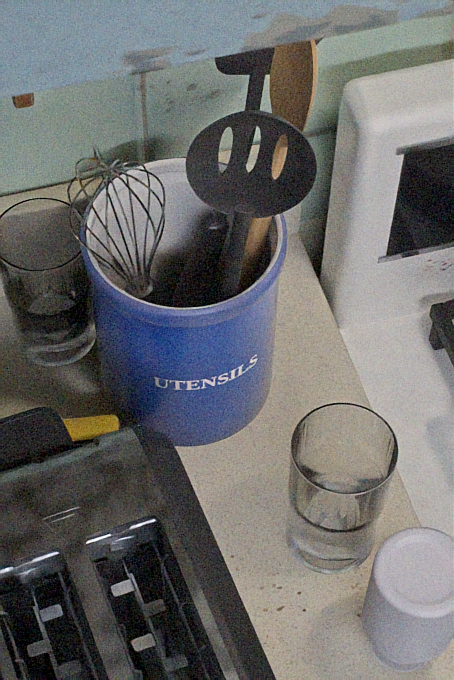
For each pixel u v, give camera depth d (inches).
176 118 36.06
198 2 16.27
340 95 37.15
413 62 36.91
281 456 36.10
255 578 34.08
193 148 26.62
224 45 16.97
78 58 16.46
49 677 31.60
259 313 32.53
